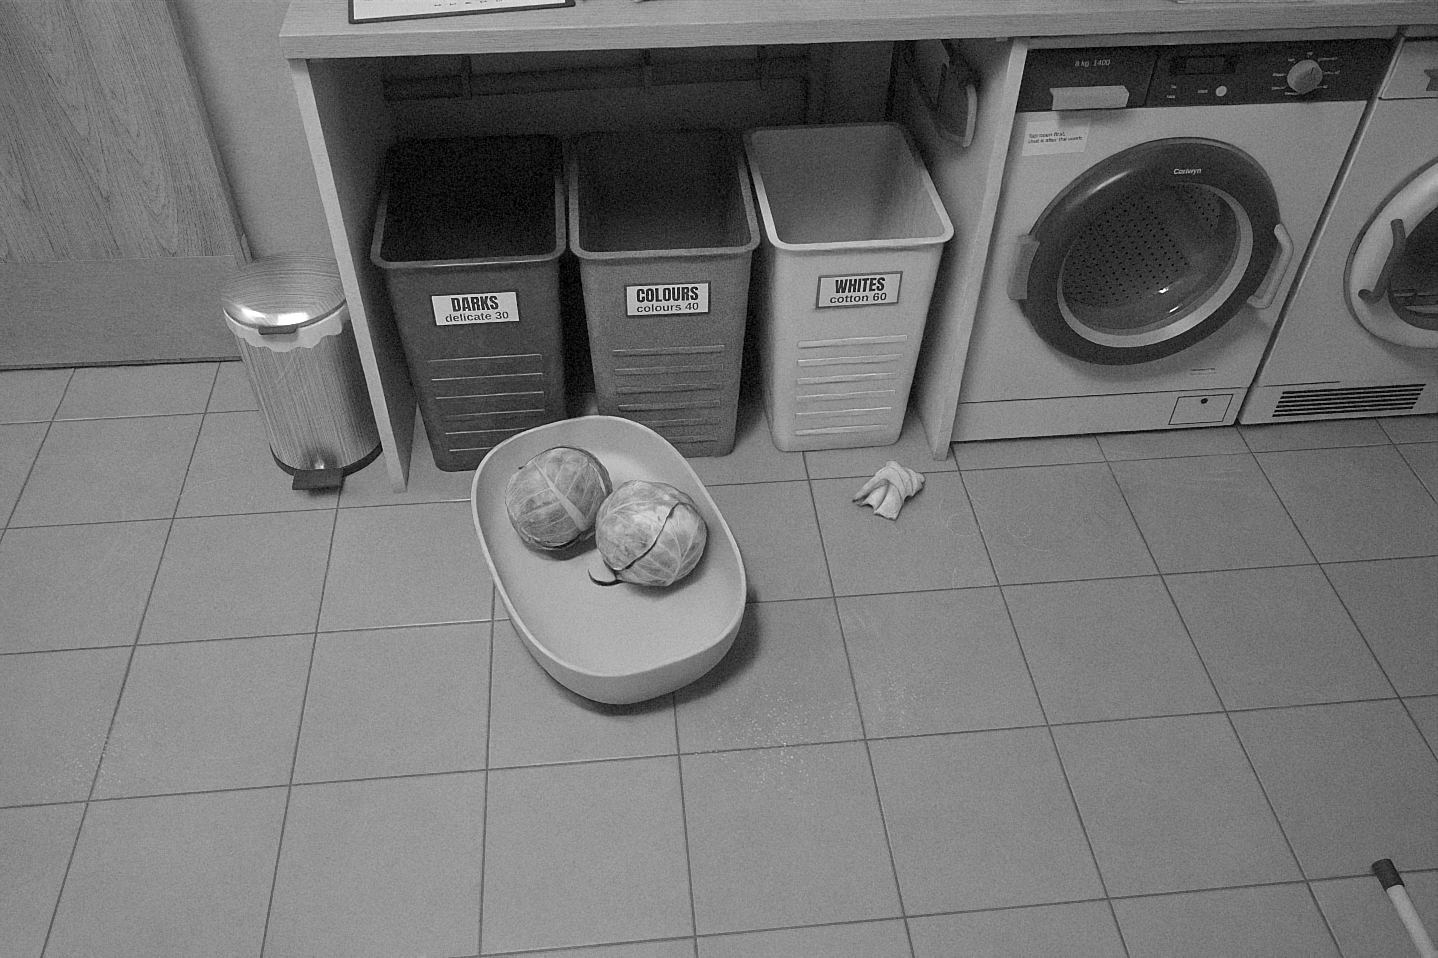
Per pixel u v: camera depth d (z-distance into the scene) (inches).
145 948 66.73
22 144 87.65
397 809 73.01
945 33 69.98
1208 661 81.78
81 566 86.35
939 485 93.44
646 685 74.39
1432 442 97.77
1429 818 73.57
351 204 78.14
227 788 73.85
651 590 82.82
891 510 90.46
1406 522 91.34
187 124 87.63
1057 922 68.54
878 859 71.13
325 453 91.10
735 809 73.33
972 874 70.55
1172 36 73.76
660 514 78.95
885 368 90.36
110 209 91.81
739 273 82.61
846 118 100.79
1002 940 67.75
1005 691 79.79
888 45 96.71
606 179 93.84
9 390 99.80
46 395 99.43
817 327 86.72
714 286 83.17
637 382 88.88
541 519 80.45
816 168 94.98
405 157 90.69
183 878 69.67
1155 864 71.16
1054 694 79.68
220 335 100.57
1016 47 71.86
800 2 70.22
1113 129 77.91
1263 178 80.36
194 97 86.28
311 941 67.14
